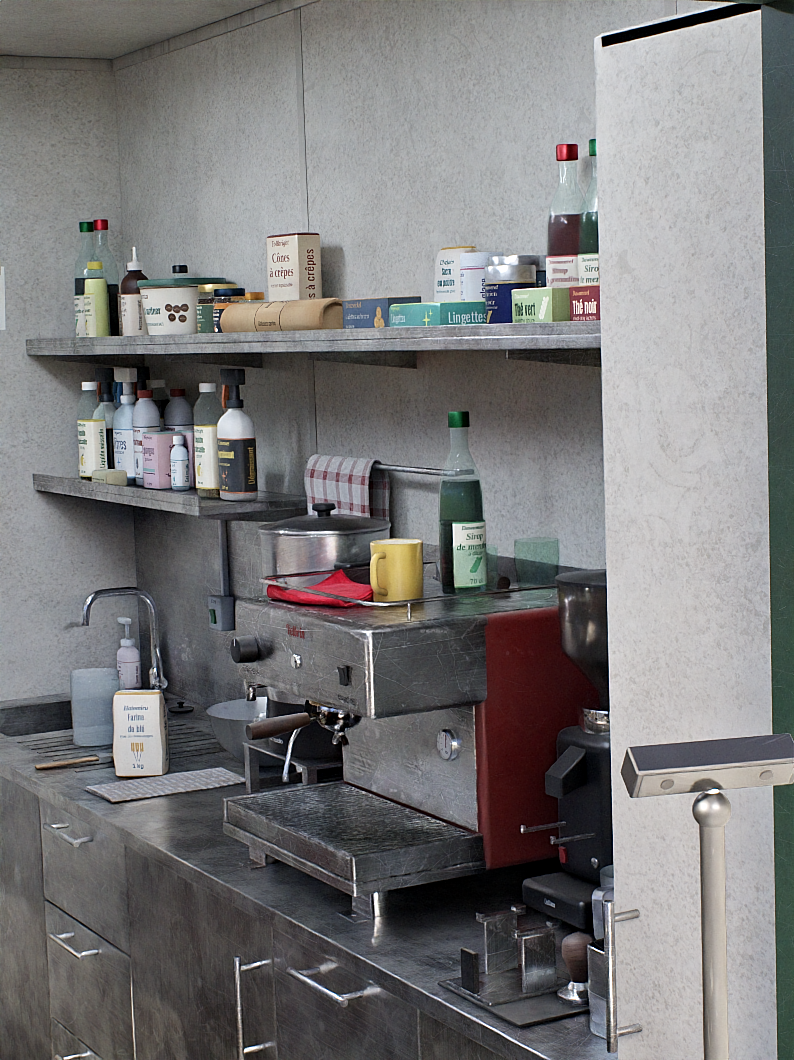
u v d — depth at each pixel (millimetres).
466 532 3171
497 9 3380
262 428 4313
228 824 3293
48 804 3940
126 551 4983
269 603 3209
